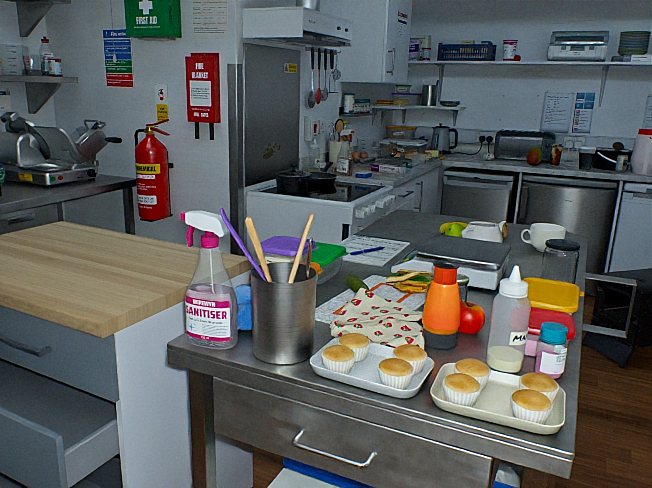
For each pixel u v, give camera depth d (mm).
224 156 2800
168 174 2978
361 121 4191
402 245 1856
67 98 3171
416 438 927
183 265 1703
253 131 2855
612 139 4119
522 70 4315
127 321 1355
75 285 1513
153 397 1480
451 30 4471
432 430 909
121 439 1410
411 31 4608
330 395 981
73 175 2777
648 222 3649
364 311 1251
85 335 1353
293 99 3187
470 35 4418
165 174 2873
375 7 3501
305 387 1002
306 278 1027
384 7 3477
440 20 4489
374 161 3840
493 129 4509
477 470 892
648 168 3669
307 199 2718
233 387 1078
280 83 3031
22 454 1303
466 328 1185
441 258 1484
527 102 4353
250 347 1120
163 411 1525
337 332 1123
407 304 1353
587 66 4120
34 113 3090
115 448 1418
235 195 2824
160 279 1577
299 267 1119
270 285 1008
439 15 4484
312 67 3279
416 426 921
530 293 1267
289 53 3073
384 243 1874
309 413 1012
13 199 2423
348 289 1442
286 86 3094
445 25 4482
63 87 3165
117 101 3017
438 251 1524
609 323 3089
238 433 1101
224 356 1080
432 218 2277
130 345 1376
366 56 3599
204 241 1064
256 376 1045
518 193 4026
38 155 2855
